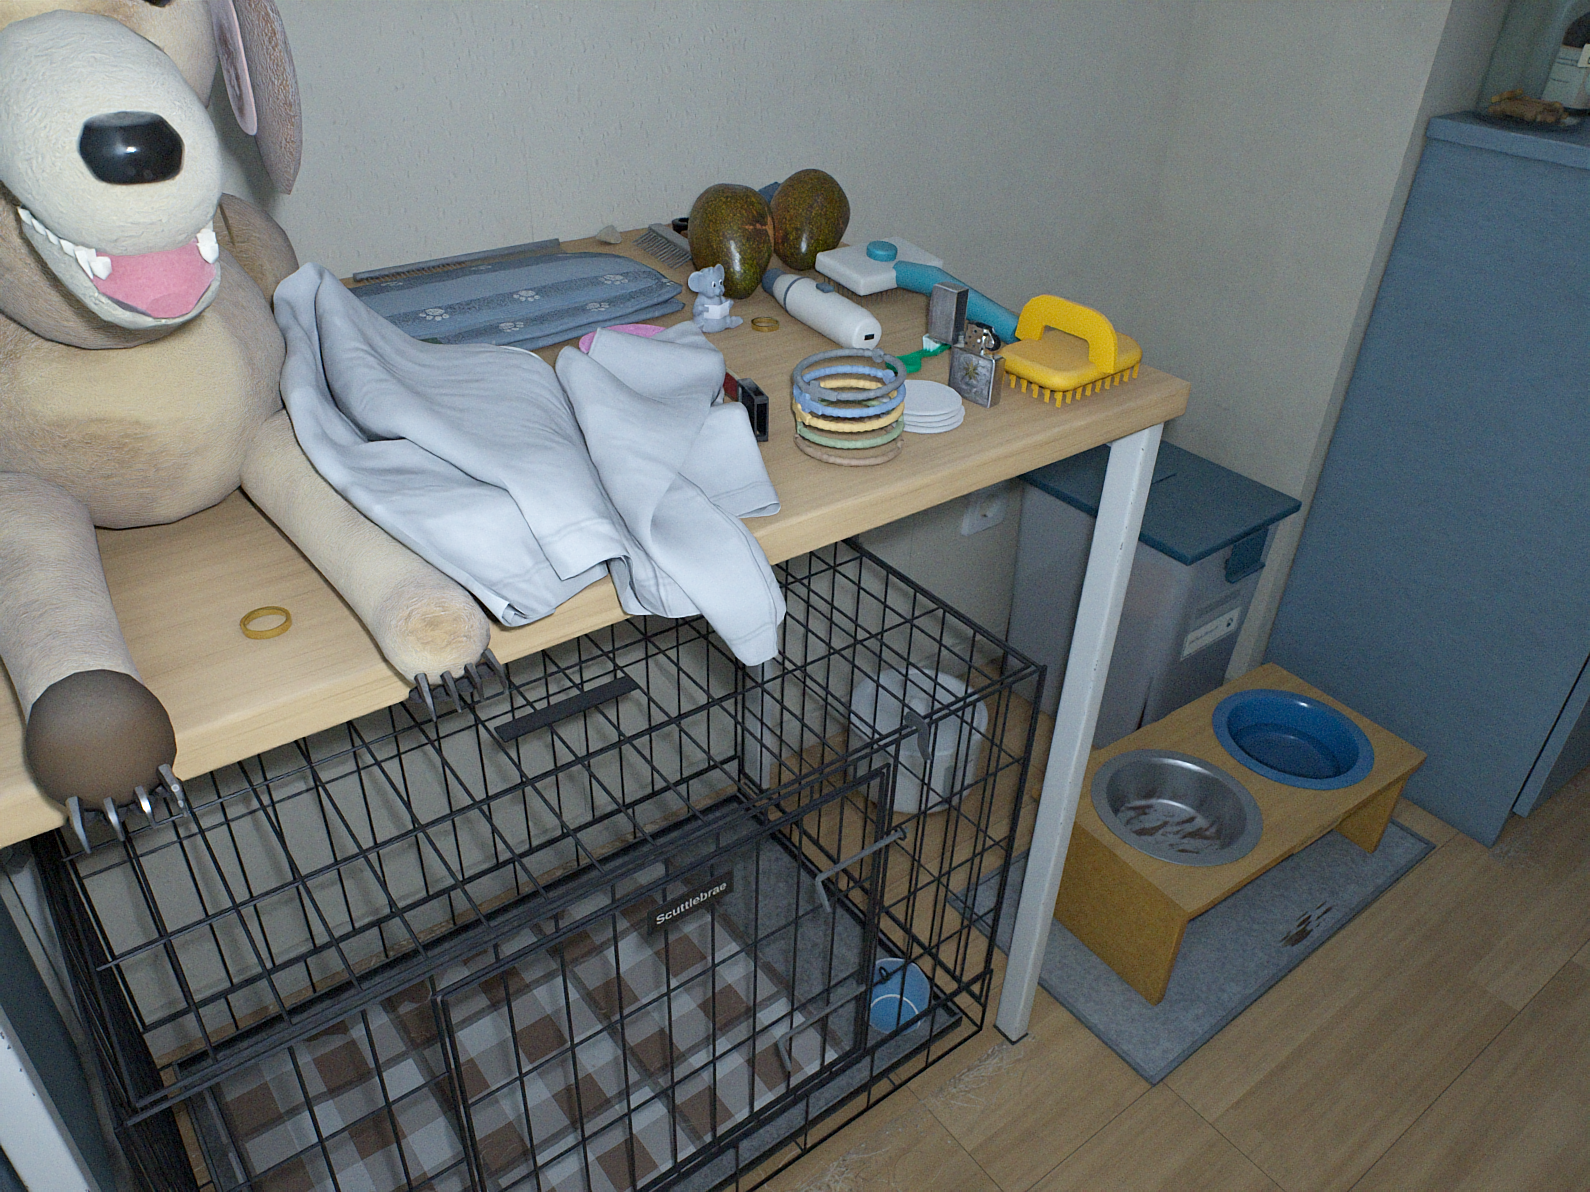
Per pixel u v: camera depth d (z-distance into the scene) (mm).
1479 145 1293
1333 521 1591
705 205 942
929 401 776
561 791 1433
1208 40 1481
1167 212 1607
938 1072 1249
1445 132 1317
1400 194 1372
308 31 888
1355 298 1434
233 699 512
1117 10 1398
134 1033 1081
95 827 1081
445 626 493
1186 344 1649
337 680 528
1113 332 791
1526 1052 1295
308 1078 1194
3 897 1058
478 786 1347
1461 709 1528
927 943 1394
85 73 369
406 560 522
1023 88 1363
